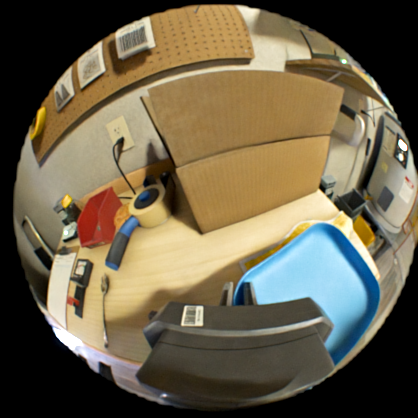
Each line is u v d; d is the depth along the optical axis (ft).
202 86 0.351
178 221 1.082
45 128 0.560
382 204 1.822
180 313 0.221
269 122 0.533
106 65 0.543
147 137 1.290
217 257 0.829
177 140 0.498
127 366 1.611
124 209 1.202
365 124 1.481
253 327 0.175
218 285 0.709
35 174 0.836
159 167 1.510
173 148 0.521
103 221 0.994
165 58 0.724
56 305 0.520
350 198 2.501
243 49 0.757
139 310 0.636
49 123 0.568
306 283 0.438
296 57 0.821
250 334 0.165
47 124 0.551
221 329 0.179
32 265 1.218
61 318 0.431
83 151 1.104
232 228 0.953
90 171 1.297
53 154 0.896
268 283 0.467
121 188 1.542
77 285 0.714
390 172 1.381
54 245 1.856
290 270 0.486
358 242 0.634
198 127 0.480
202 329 0.180
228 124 0.503
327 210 0.878
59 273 0.820
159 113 0.387
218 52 0.770
